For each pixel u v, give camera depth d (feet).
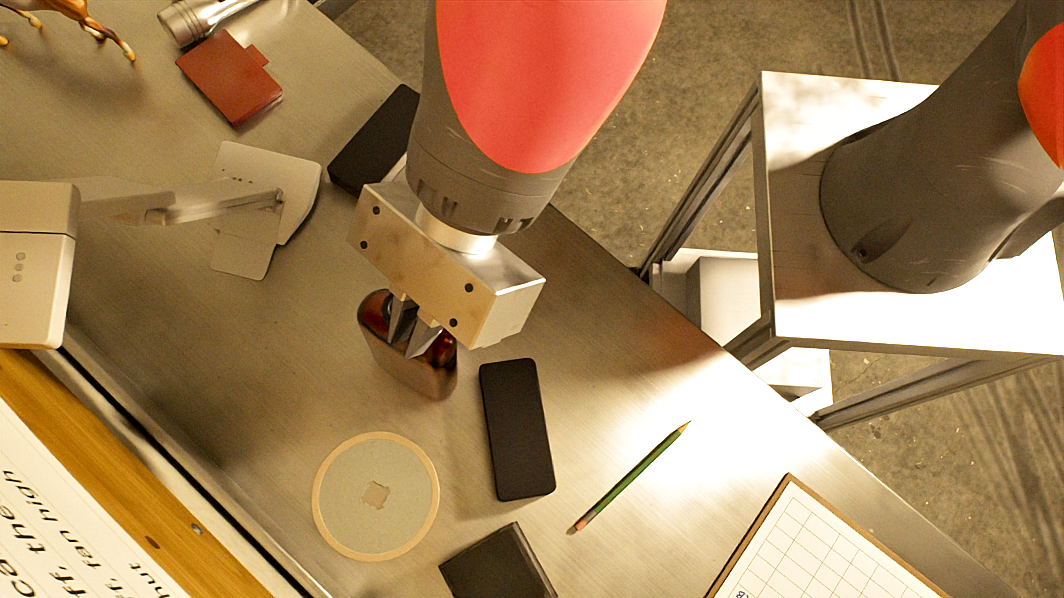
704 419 2.713
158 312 2.693
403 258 1.786
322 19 3.101
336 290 2.762
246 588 1.615
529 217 1.680
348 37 3.085
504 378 2.620
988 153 2.692
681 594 2.530
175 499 1.774
